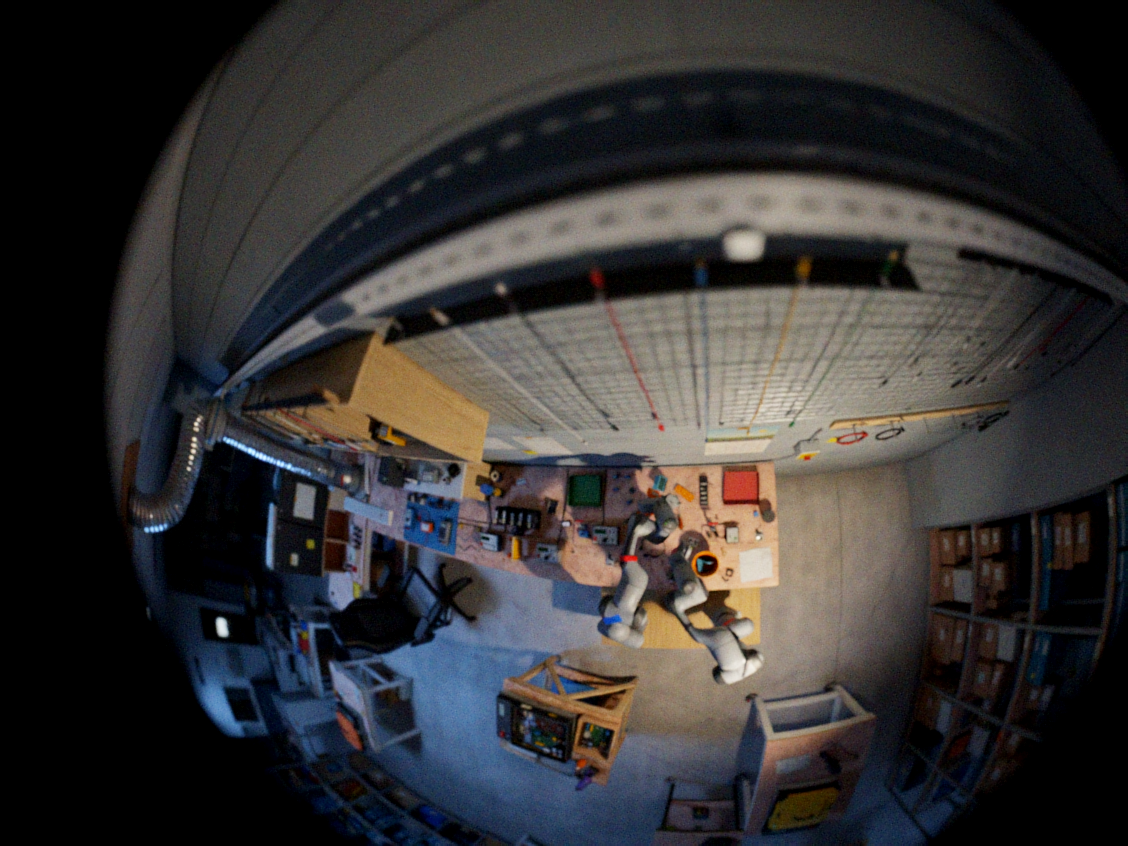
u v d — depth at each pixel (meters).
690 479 1.806
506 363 0.792
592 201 0.269
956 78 0.106
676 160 0.310
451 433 0.918
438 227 0.378
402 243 0.392
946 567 1.554
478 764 1.479
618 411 1.084
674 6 0.144
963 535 1.472
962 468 1.396
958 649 1.010
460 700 1.898
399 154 0.265
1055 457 0.592
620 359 0.770
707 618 1.576
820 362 0.744
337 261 0.404
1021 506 0.793
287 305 0.477
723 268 0.452
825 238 0.404
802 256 0.437
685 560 1.231
